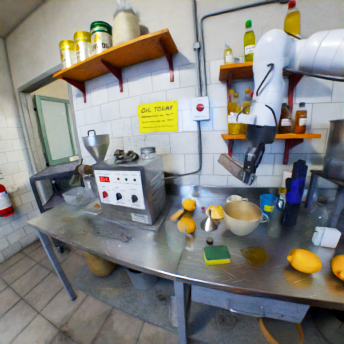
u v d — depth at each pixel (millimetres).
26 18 1124
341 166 498
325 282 340
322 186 742
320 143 694
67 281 971
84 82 1091
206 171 966
